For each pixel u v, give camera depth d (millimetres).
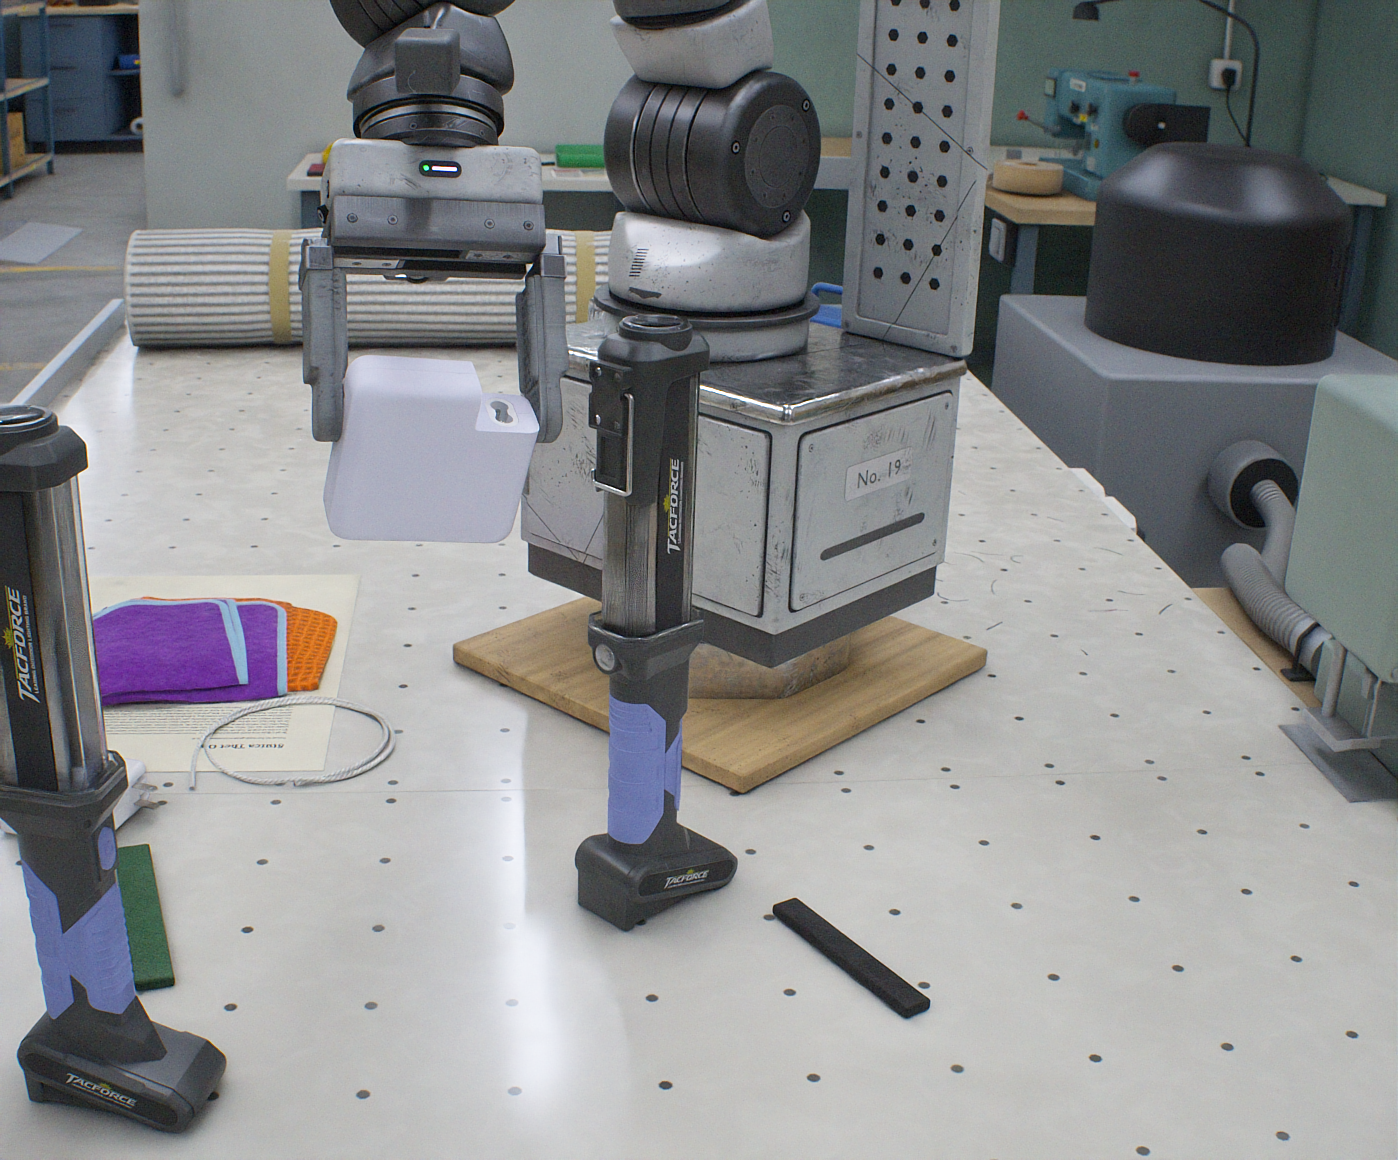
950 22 1128
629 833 941
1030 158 4459
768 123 1119
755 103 1105
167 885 966
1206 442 2024
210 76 4302
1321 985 913
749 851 1038
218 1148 754
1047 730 1212
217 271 2100
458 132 730
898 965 926
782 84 1122
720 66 1091
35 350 5297
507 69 757
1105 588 1482
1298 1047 859
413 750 1144
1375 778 1151
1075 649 1352
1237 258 2012
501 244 736
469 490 741
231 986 876
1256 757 1180
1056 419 2158
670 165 1125
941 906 985
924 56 1150
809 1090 820
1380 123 4333
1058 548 1575
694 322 1135
